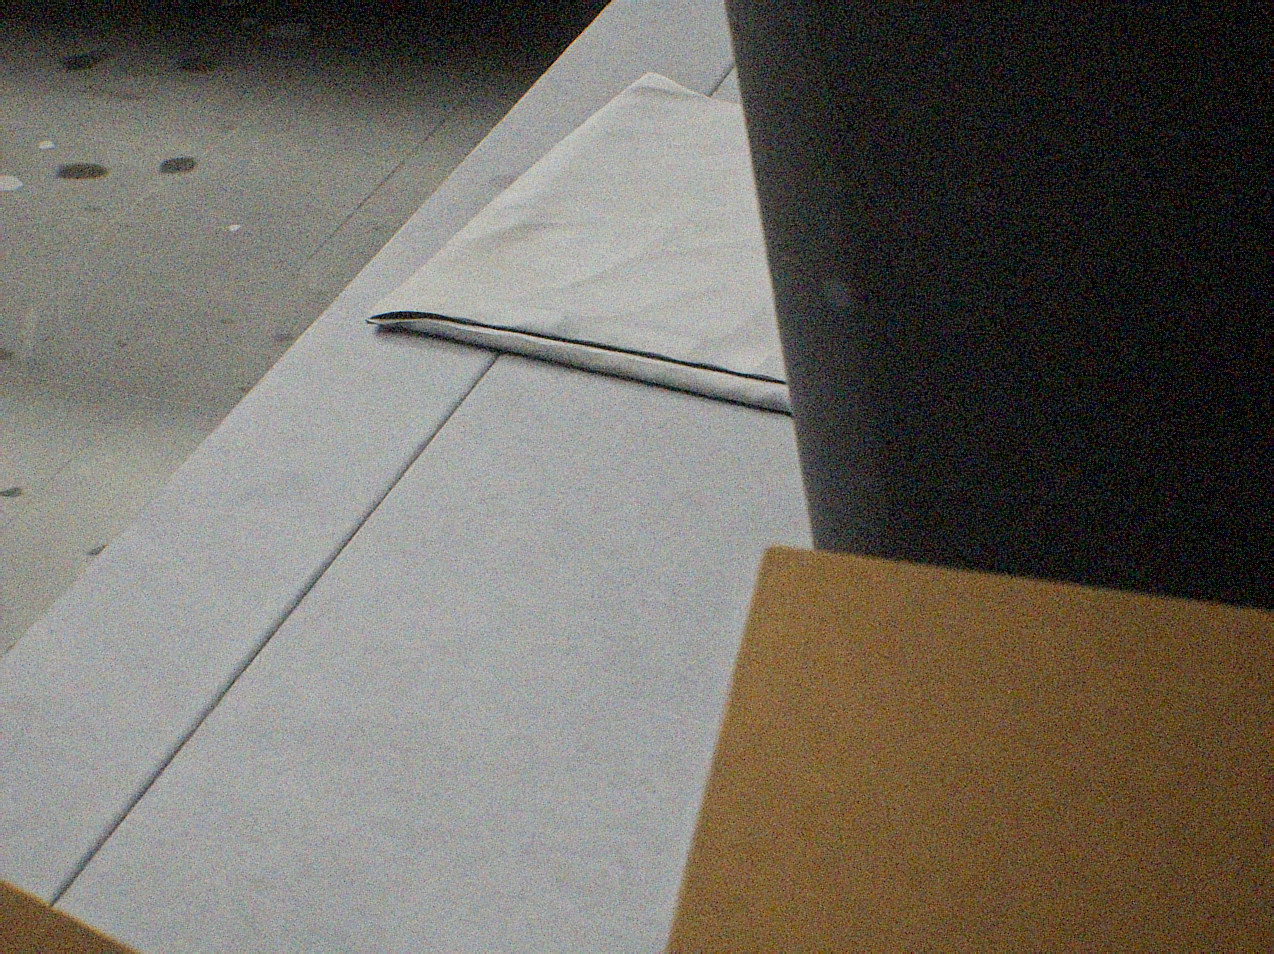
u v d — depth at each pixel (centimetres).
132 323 135.0
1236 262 52.5
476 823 69.2
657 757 71.0
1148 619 40.4
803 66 53.0
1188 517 55.2
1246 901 38.8
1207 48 50.7
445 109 152.2
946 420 55.6
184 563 78.3
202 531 79.5
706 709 72.5
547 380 85.5
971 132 52.7
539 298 88.3
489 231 90.9
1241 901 38.8
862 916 39.6
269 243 140.9
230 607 76.6
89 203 144.8
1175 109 51.4
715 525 79.1
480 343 86.8
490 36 159.4
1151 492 55.1
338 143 149.4
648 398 84.5
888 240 54.1
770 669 41.1
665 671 73.8
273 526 79.6
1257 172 51.6
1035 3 51.2
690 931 40.0
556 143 97.9
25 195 145.6
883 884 39.7
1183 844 39.2
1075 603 40.7
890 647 40.9
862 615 41.2
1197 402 54.0
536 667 74.1
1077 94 51.8
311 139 149.8
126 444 126.5
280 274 138.4
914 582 41.2
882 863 39.8
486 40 159.0
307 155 148.4
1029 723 40.2
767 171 54.9
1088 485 55.4
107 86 155.6
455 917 66.5
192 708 73.1
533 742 71.6
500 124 99.2
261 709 73.0
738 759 40.7
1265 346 53.1
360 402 84.8
